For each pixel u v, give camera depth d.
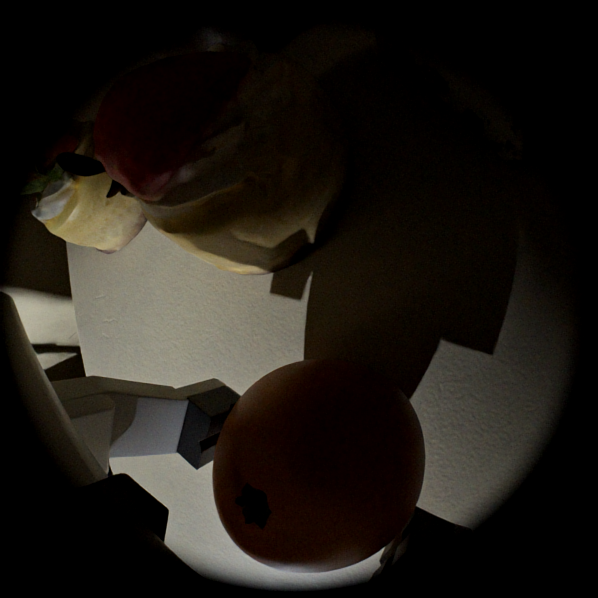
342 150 0.080
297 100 0.064
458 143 0.081
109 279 0.152
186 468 0.107
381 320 0.084
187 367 0.114
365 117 0.097
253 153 0.062
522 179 0.071
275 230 0.078
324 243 0.096
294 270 0.100
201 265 0.120
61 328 0.701
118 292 0.146
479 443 0.067
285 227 0.079
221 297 0.112
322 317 0.092
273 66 0.059
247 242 0.079
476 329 0.072
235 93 0.052
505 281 0.071
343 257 0.092
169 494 0.109
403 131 0.090
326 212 0.086
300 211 0.078
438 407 0.073
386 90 0.095
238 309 0.108
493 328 0.070
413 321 0.080
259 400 0.052
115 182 0.070
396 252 0.085
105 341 0.144
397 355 0.080
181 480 0.107
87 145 0.112
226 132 0.055
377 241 0.088
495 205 0.074
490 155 0.076
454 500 0.066
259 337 0.102
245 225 0.072
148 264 0.137
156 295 0.130
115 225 0.134
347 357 0.086
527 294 0.067
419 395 0.076
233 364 0.105
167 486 0.110
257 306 0.104
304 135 0.064
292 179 0.070
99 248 0.145
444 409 0.072
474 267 0.075
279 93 0.059
